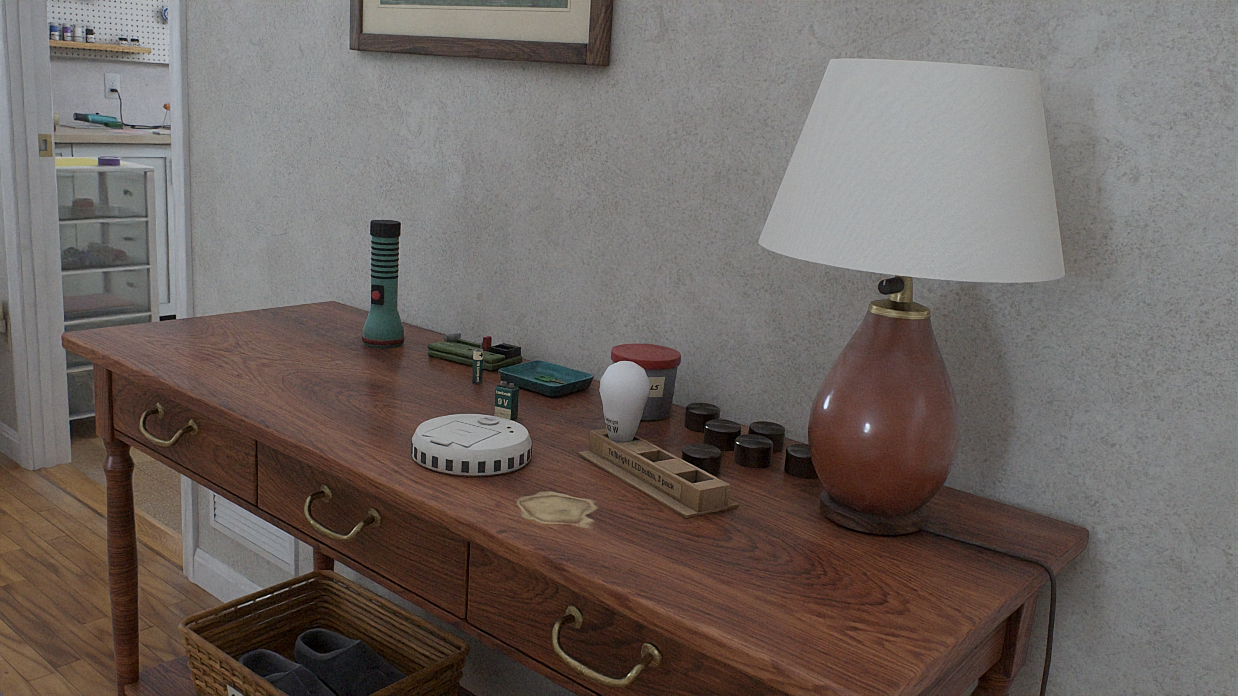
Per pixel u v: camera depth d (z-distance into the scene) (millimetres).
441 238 1813
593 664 1022
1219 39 1025
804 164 1014
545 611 1057
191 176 2334
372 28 1836
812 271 1351
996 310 1203
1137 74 1076
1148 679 1148
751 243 1405
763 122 1369
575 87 1570
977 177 932
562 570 976
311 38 1979
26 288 3043
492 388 1512
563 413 1420
